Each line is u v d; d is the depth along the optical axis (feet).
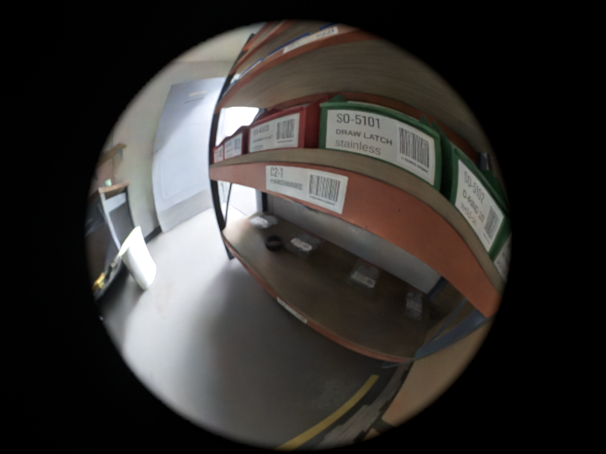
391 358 0.367
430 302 0.648
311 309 0.919
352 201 0.322
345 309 0.905
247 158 0.571
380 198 0.262
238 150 0.680
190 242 2.399
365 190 0.282
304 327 1.288
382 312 0.814
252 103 0.894
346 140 0.298
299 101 0.887
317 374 0.685
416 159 0.167
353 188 0.303
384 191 0.246
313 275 1.225
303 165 0.372
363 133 0.247
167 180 1.944
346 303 0.955
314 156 0.345
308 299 1.000
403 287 1.001
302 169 0.380
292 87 0.565
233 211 3.891
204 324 1.014
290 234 1.788
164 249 1.957
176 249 2.090
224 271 1.903
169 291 1.139
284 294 1.030
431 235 0.176
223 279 1.762
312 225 1.835
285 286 1.102
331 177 0.330
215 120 0.781
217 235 2.739
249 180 0.614
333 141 0.328
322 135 0.340
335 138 0.317
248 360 0.782
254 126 0.501
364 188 0.282
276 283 1.122
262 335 1.139
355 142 0.283
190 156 2.337
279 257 1.408
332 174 0.323
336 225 1.565
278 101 0.968
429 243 0.186
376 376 0.382
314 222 1.787
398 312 0.757
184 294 1.271
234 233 1.732
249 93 0.565
